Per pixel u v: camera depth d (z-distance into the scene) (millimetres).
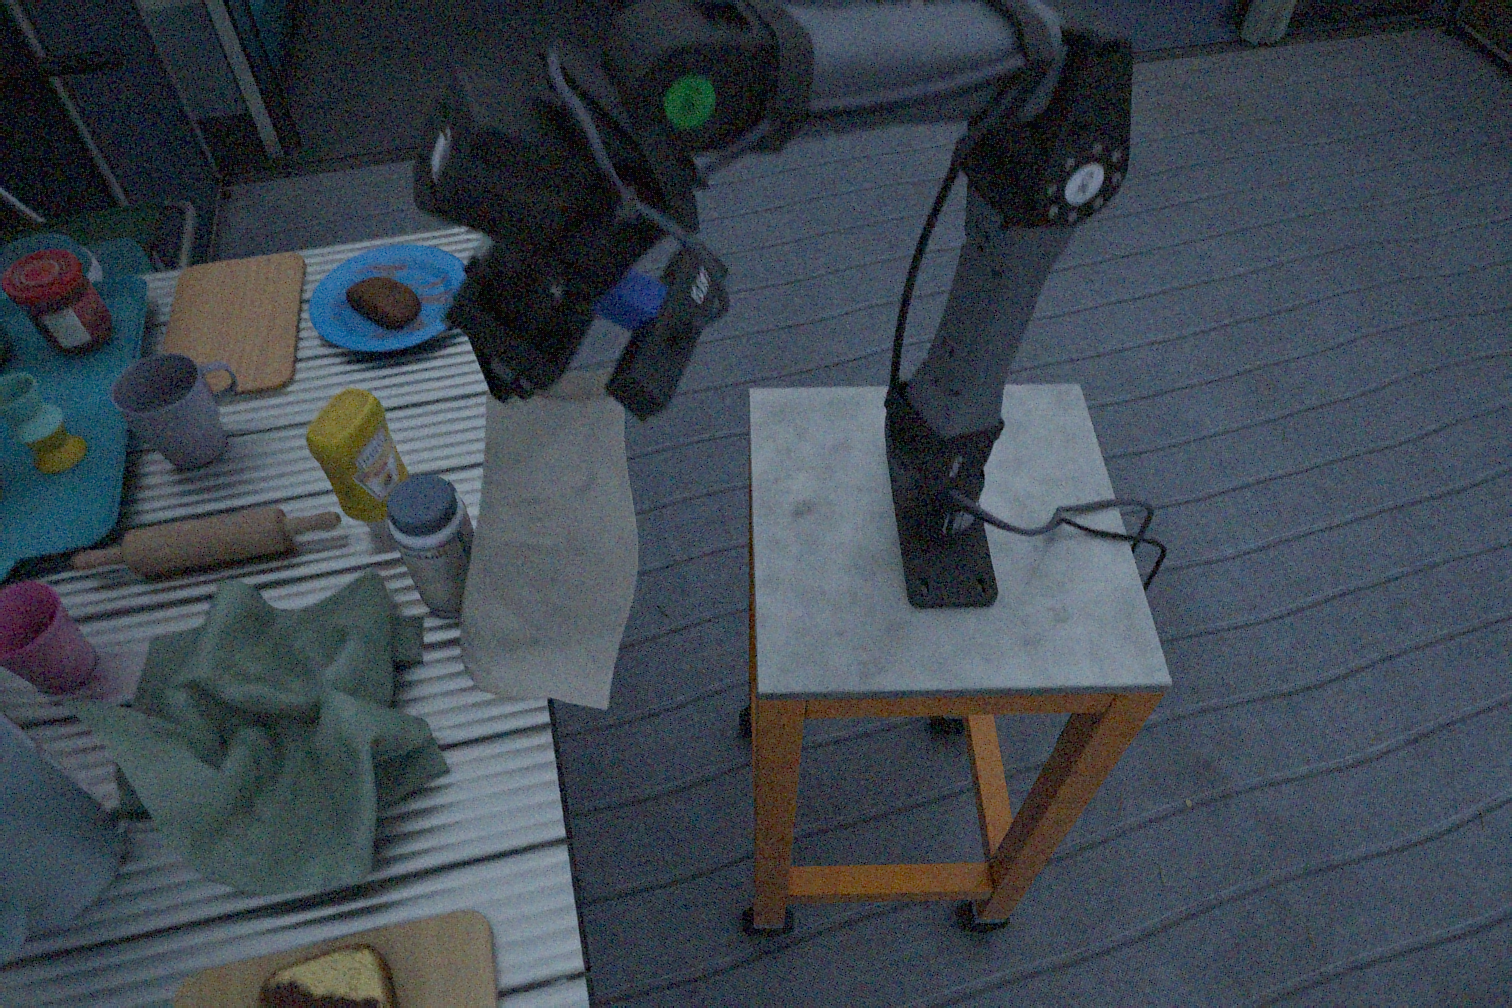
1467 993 1348
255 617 856
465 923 722
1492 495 1882
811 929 1408
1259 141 2608
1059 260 2307
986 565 870
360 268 1173
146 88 2057
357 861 718
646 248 529
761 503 925
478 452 1016
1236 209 2427
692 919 1416
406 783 790
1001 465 952
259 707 794
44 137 1715
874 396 1008
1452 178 2511
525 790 798
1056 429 980
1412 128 2650
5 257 1514
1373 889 1436
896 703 831
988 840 1276
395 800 788
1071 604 857
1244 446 1957
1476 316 2191
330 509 971
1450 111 2703
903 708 839
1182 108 2705
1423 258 2314
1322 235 2365
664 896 1437
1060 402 1002
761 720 847
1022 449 964
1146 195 2462
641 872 1458
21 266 1052
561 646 867
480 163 462
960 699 828
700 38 465
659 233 528
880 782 1541
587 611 850
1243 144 2599
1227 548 1808
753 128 509
